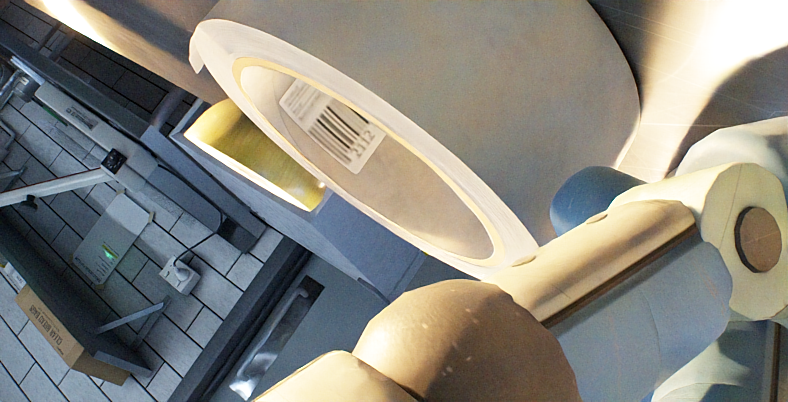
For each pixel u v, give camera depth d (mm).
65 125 2398
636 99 146
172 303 1979
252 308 1876
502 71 122
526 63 124
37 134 2594
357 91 121
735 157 61
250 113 198
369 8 121
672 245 51
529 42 124
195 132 319
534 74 124
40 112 2656
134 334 1974
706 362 62
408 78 118
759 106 123
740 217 54
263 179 319
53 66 1734
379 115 125
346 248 1304
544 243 135
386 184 210
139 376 1900
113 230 2188
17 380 2049
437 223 200
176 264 1983
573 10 128
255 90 181
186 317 1938
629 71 139
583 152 135
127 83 2534
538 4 125
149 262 2082
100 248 2172
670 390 62
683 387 60
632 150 170
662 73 135
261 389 1837
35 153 2542
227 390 1870
